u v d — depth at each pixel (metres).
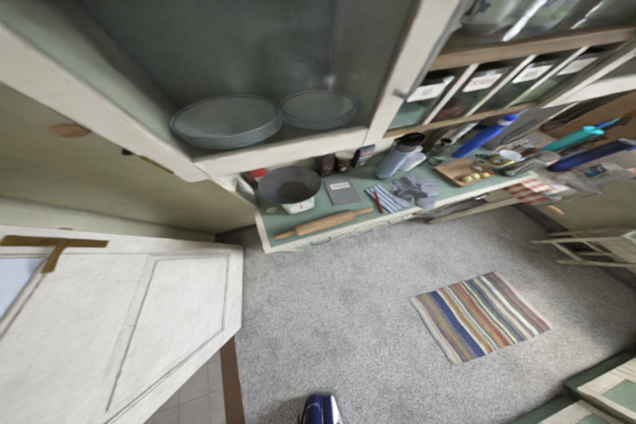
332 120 0.284
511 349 0.951
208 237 1.241
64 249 0.363
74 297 0.391
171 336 0.599
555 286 1.127
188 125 0.277
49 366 0.336
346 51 0.280
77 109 0.134
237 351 0.984
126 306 0.486
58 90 0.120
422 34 0.153
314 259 1.285
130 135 0.167
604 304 1.059
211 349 0.763
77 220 0.565
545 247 1.281
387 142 0.695
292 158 0.283
